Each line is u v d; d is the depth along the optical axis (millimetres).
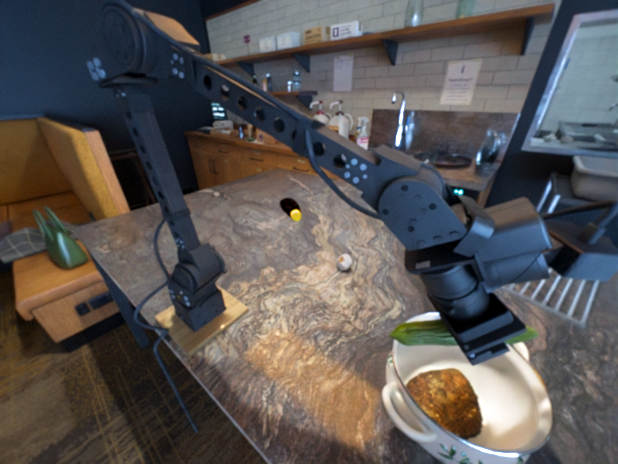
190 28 2939
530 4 1267
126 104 366
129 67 302
